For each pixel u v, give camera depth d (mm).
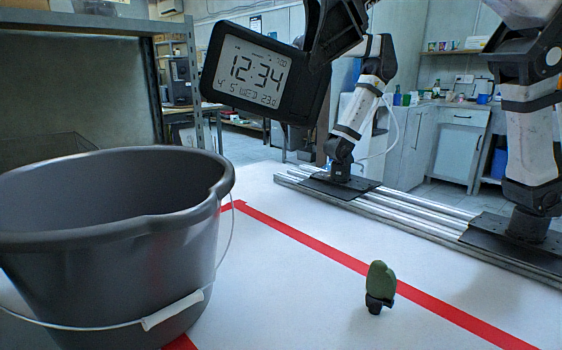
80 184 537
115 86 1426
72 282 321
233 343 447
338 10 394
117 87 1432
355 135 881
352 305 516
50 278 317
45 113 1274
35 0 890
